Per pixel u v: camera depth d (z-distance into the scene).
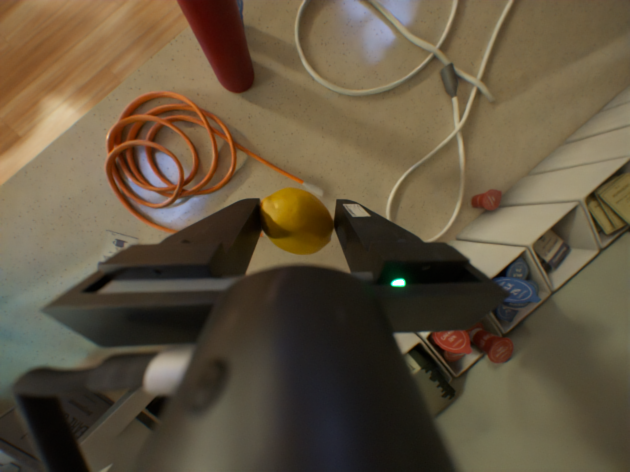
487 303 0.057
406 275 0.062
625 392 0.153
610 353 0.173
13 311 0.236
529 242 0.213
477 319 0.064
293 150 0.253
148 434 0.116
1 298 0.232
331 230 0.129
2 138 0.868
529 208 0.250
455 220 0.306
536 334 0.216
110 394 0.271
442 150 0.284
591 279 0.222
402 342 0.222
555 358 0.193
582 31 0.286
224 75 0.203
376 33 0.245
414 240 0.081
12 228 0.222
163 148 0.222
